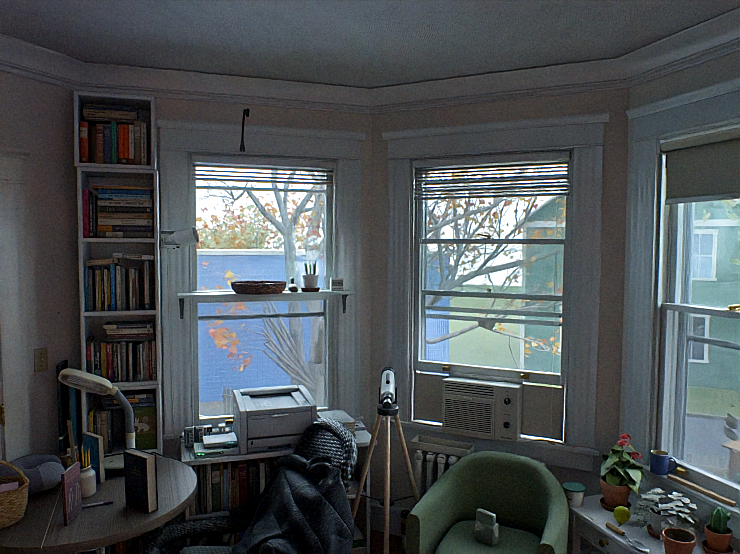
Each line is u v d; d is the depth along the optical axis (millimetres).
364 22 2316
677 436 2732
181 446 2981
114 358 2787
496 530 2588
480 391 3109
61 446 2724
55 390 2839
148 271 2822
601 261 2892
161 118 3042
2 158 2547
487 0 2096
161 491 2327
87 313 2721
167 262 2972
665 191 2650
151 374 2853
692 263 2576
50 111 2768
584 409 2948
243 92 3141
